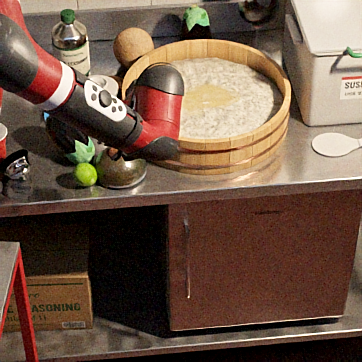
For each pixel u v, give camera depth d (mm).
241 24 2856
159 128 1920
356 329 2886
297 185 2420
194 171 2430
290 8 2622
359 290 2993
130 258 3090
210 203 2494
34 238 2843
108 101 1796
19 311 2458
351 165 2459
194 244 2589
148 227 3186
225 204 2502
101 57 2786
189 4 2797
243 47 2639
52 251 2805
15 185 2411
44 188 2404
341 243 2649
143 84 1980
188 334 2875
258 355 3118
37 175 2437
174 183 2414
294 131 2553
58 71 1724
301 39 2504
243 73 2632
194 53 2682
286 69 2743
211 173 2432
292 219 2565
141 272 3048
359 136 2538
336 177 2428
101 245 3130
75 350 2835
